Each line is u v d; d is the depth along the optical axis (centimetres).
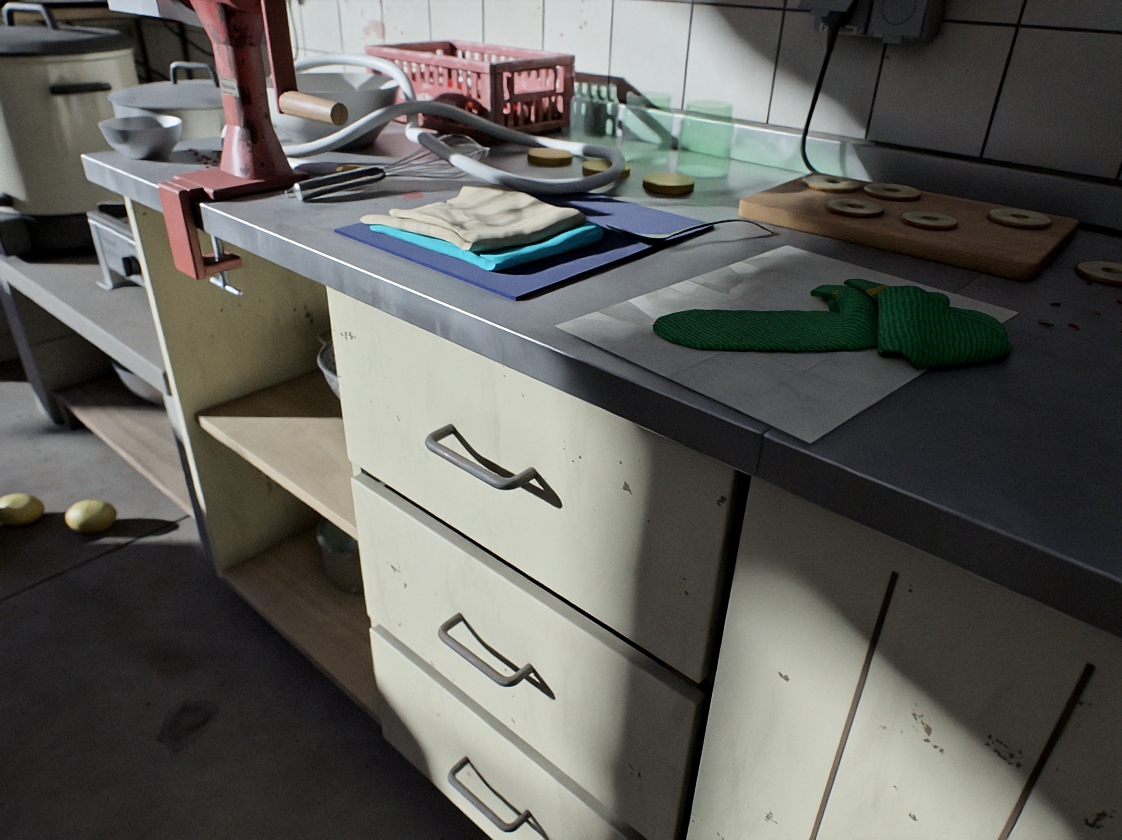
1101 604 41.2
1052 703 47.1
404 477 88.5
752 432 52.1
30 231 176.9
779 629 59.4
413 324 73.3
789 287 74.4
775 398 55.5
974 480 47.5
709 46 120.8
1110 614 41.1
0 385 236.5
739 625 62.1
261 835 119.4
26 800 123.3
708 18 119.3
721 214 95.2
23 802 123.0
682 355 61.1
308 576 152.4
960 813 54.4
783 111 116.8
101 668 145.9
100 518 176.4
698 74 123.7
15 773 127.2
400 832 120.4
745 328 64.2
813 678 58.9
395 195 98.6
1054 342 65.3
